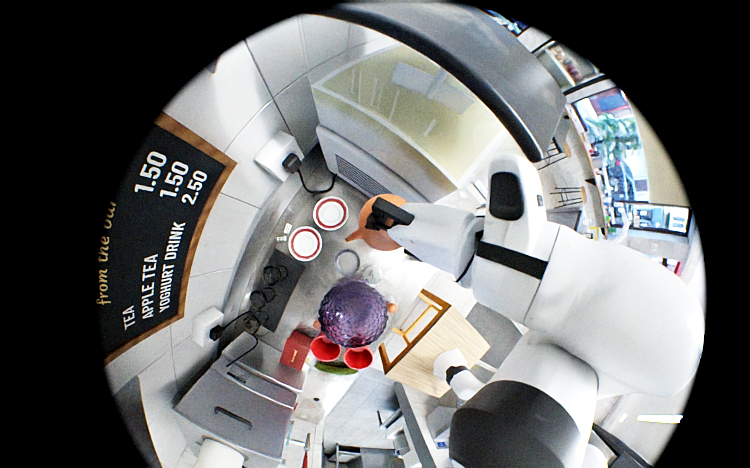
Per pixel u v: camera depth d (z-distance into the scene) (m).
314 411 0.660
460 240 0.119
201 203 0.123
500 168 0.065
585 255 0.054
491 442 0.054
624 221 0.916
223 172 0.127
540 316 0.078
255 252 0.377
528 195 0.062
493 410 0.067
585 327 0.054
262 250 0.409
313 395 0.627
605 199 1.069
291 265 0.453
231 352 0.347
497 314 2.075
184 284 0.153
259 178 0.226
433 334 0.679
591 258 0.051
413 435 1.194
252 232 0.311
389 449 2.585
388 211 0.143
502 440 0.051
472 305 1.872
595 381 0.058
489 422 0.063
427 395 1.849
